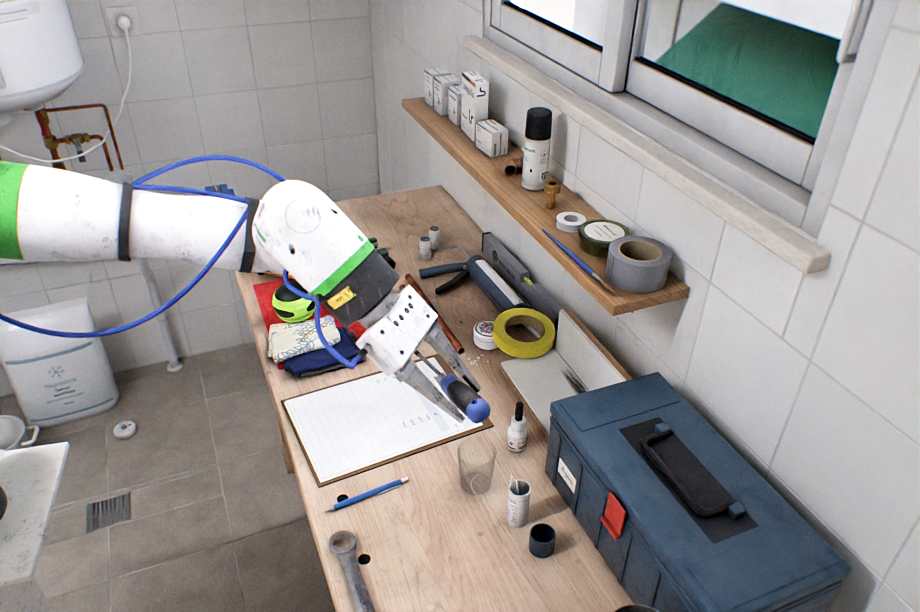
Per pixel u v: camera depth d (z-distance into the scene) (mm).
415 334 961
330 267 891
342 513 1105
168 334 2647
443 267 1650
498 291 1536
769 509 934
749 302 1001
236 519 2168
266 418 2526
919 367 778
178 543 2094
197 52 2230
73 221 903
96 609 1918
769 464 1035
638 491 955
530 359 1391
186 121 2327
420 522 1094
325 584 1993
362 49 2425
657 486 963
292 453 1205
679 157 1075
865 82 770
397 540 1066
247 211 966
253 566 2036
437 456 1205
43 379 2349
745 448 1076
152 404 2573
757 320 995
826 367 898
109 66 2155
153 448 2399
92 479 2284
